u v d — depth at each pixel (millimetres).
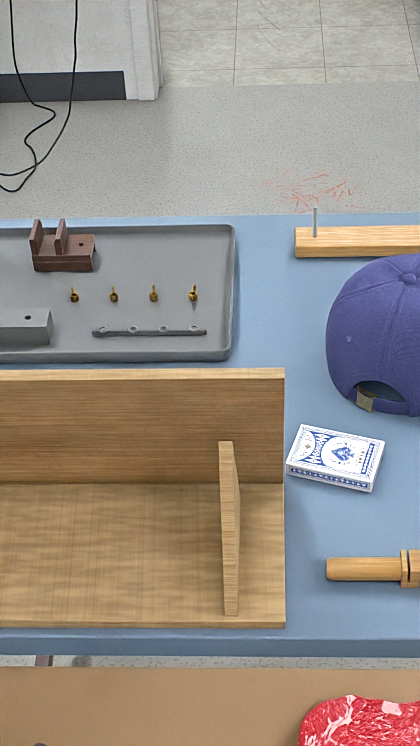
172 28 3923
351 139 3307
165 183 3177
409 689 970
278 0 4052
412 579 1040
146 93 3525
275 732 946
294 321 1350
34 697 982
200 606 1031
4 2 3351
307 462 1153
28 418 936
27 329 1321
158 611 1029
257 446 1008
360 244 1425
